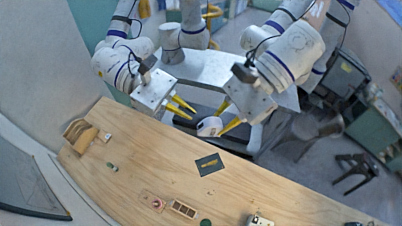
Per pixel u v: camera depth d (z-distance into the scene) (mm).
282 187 639
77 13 663
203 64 1032
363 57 1031
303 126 1347
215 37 3126
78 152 729
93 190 628
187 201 623
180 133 788
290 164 1609
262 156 1670
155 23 2084
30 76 439
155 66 1031
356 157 1133
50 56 511
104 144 756
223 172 686
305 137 1284
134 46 398
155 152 736
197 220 582
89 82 890
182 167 699
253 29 367
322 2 753
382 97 1112
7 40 197
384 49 633
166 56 991
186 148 747
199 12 643
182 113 401
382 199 1110
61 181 504
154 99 366
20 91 408
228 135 1533
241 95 334
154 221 576
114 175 673
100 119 842
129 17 422
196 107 1700
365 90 1229
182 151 739
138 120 831
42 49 437
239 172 685
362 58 1056
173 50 949
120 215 580
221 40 3045
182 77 957
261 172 681
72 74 723
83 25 784
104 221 490
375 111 1070
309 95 1900
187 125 1634
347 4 210
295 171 1562
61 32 493
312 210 565
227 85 361
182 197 631
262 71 276
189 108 415
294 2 288
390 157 1212
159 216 588
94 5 746
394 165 1127
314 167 1571
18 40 263
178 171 690
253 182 659
